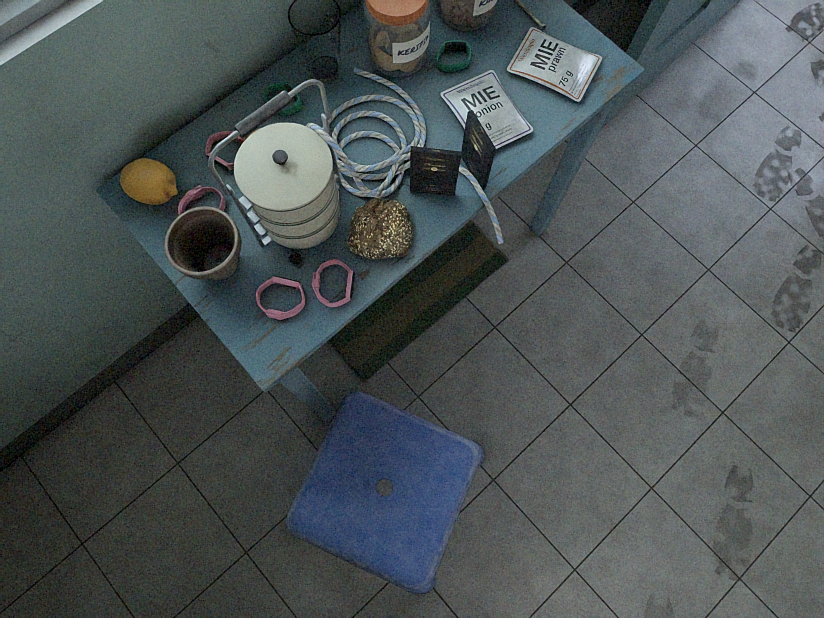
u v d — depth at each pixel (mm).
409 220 1027
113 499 1588
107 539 1559
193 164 1075
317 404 1390
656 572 1551
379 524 1185
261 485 1603
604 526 1583
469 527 1578
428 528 1184
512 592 1534
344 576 1540
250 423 1651
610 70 1145
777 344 1734
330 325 991
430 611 1518
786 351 1729
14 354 1279
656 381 1698
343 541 1174
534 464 1628
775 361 1720
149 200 1007
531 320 1747
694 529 1583
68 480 1601
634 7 2084
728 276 1794
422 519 1189
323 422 1654
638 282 1785
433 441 1233
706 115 1959
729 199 1870
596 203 1860
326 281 1013
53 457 1618
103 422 1647
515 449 1639
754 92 1987
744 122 1953
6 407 1405
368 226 1005
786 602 1534
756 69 2014
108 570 1538
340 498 1199
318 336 985
